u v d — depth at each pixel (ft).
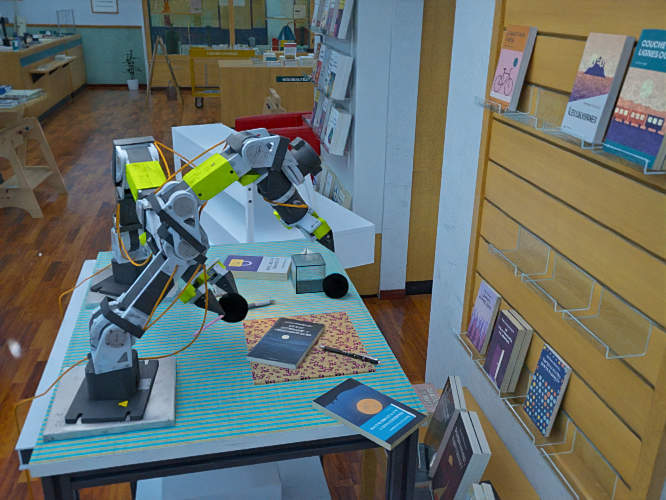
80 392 3.760
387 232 11.412
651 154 3.305
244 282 5.417
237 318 4.132
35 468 3.318
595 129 3.844
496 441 5.815
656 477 3.698
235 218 7.993
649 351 3.693
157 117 28.870
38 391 3.921
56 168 17.513
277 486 5.152
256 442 3.562
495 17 5.338
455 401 5.107
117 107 31.138
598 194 4.096
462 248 6.605
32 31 35.851
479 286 6.065
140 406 3.640
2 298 11.702
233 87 24.963
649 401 3.719
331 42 12.298
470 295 6.223
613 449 4.095
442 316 7.327
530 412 4.929
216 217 8.017
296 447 3.717
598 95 3.852
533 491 5.239
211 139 8.302
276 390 3.946
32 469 3.316
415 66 10.386
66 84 32.153
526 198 5.047
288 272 5.555
